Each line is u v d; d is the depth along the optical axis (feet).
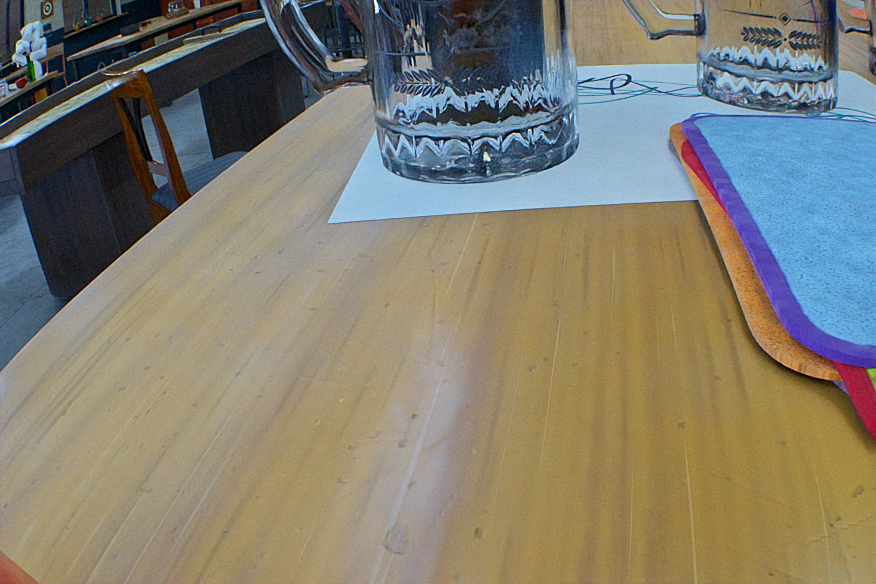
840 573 0.279
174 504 0.383
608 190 0.729
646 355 0.470
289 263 0.655
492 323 0.527
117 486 0.397
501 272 0.596
